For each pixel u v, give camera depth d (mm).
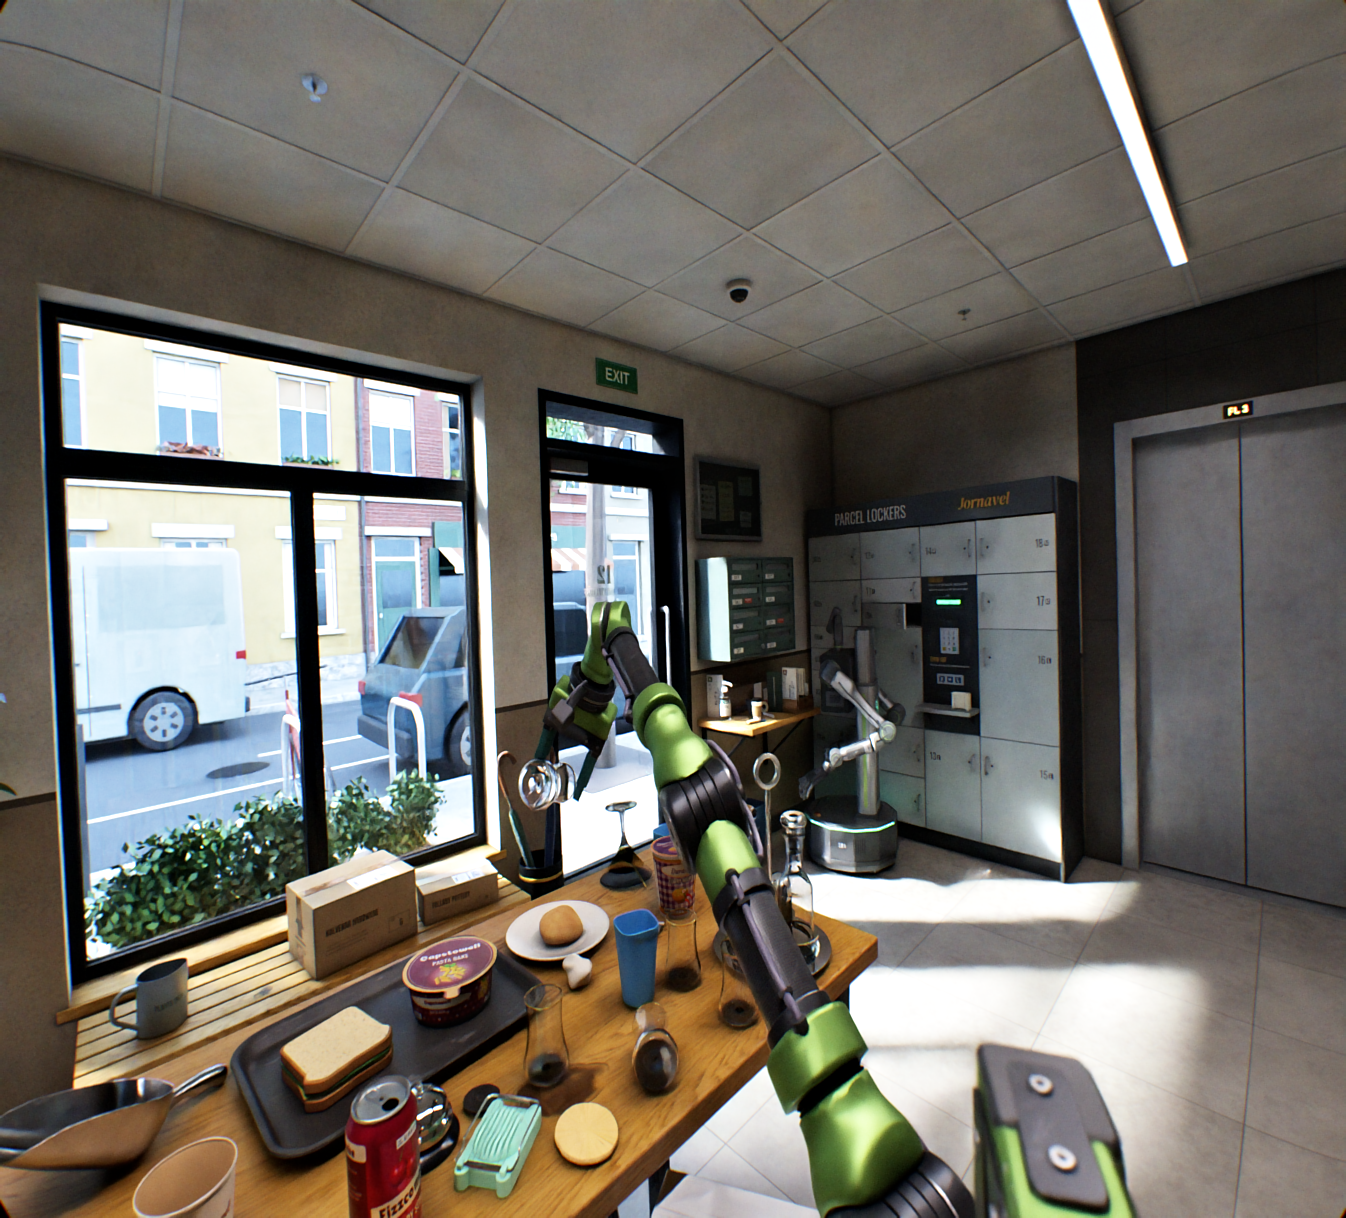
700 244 2483
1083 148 1997
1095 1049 2244
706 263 2635
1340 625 3006
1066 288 3004
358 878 2185
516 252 2470
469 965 928
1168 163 2087
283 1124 729
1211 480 3349
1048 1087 173
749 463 4225
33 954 1790
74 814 1961
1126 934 2934
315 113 1700
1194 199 2299
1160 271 2858
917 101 1769
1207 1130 1892
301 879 2199
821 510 4518
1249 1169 1752
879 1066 2221
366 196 2067
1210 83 1736
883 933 3057
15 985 1760
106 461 2024
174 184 1949
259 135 1763
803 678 3954
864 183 2136
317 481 2476
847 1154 402
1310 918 2971
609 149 1910
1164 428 3387
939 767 3928
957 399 4225
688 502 3797
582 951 1029
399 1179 568
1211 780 3392
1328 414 3010
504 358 2918
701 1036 852
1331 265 2849
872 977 2723
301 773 2447
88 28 1390
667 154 1947
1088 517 3679
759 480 4248
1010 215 2363
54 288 1851
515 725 2944
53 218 1833
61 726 1942
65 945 1847
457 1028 882
